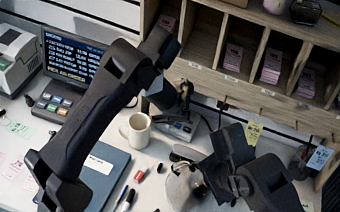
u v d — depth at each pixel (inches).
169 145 46.92
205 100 49.92
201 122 50.64
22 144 42.60
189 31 39.32
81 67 44.59
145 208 40.59
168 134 48.06
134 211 40.10
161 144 46.76
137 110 49.64
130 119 43.99
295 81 35.46
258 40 40.31
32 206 38.11
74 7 45.15
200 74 38.26
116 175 41.61
